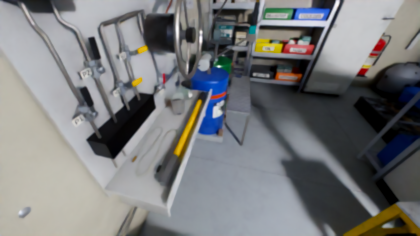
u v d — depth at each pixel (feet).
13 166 1.157
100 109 1.777
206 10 6.278
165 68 3.257
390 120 4.047
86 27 1.479
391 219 2.435
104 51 1.716
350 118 6.331
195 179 4.284
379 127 5.598
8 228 1.181
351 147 5.128
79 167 1.695
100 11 1.598
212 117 4.936
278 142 5.334
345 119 6.283
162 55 3.045
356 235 2.923
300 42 6.957
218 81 4.222
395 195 3.636
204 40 6.706
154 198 1.916
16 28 1.021
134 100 2.252
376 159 4.357
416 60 7.288
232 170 4.494
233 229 3.356
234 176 4.343
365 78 8.222
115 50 1.867
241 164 4.651
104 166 1.966
